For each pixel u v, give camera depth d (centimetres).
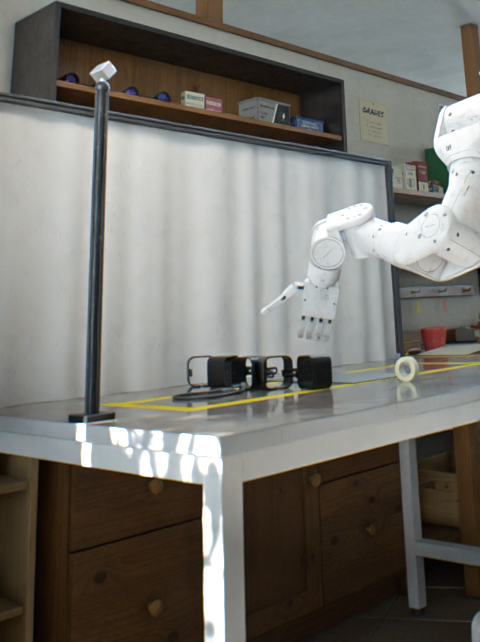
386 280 282.7
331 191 270.9
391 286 283.9
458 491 271.7
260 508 226.6
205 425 126.5
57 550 184.9
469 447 272.4
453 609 251.6
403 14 459.1
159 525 200.2
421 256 146.9
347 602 250.3
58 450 140.1
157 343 203.7
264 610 218.5
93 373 141.4
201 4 318.9
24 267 182.4
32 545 181.9
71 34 256.9
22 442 148.2
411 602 250.1
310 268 172.7
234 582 110.4
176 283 214.1
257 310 233.9
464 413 161.1
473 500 267.6
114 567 188.5
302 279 250.7
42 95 228.6
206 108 283.1
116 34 259.2
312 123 321.1
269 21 458.2
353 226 167.8
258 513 225.6
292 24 465.0
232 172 238.4
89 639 179.8
